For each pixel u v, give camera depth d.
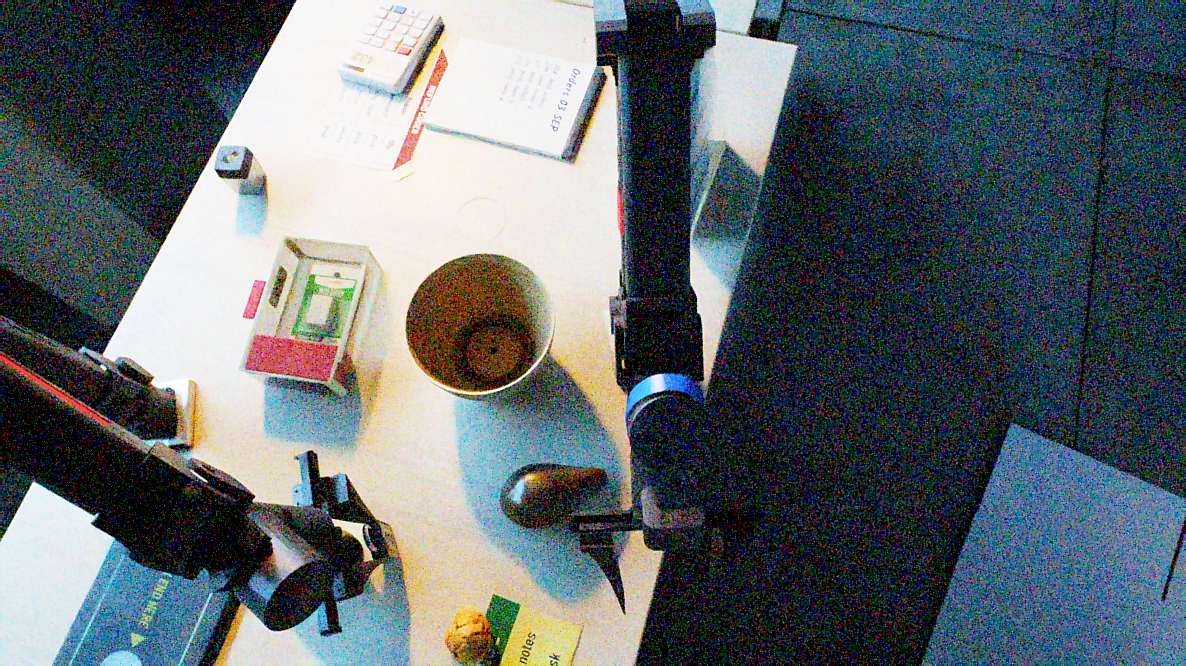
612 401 0.808
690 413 0.536
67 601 0.781
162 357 0.872
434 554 0.767
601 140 0.927
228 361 0.863
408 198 0.921
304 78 1.001
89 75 1.379
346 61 0.979
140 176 1.505
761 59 0.951
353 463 0.808
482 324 0.848
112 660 0.742
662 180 0.541
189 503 0.491
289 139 0.967
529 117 0.938
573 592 0.743
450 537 0.771
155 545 0.483
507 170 0.923
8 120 1.172
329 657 0.740
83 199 1.380
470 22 1.012
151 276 0.912
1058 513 1.590
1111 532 1.569
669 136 0.529
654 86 0.516
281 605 0.521
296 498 0.682
